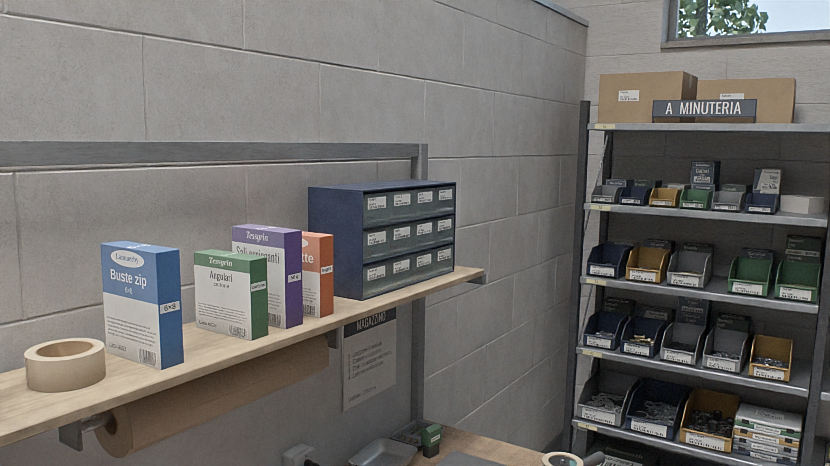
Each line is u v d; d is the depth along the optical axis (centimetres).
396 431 196.0
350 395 178.9
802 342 287.2
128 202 120.5
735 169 294.9
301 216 160.8
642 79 276.3
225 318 119.8
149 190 124.0
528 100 271.4
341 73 168.7
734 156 294.6
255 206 147.6
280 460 157.7
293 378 136.5
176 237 130.2
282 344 118.8
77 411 86.1
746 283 259.9
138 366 102.7
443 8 208.2
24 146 99.3
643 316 311.7
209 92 133.9
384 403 194.4
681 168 308.0
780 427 261.0
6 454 102.3
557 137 303.5
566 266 330.3
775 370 256.9
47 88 105.8
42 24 104.1
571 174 324.3
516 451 189.3
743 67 288.3
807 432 250.3
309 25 157.0
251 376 126.5
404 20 190.5
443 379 230.6
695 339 294.9
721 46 292.6
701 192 279.2
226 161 139.4
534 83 275.2
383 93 184.9
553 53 290.2
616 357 290.2
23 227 104.6
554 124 298.8
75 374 92.1
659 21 305.9
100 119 114.2
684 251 294.3
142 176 122.5
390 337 193.1
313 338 143.3
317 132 163.0
